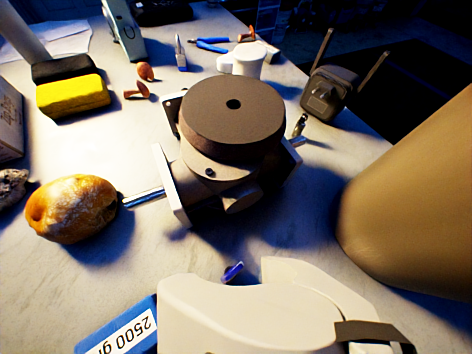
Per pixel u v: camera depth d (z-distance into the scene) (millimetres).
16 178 253
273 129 196
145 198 219
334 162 321
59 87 334
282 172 255
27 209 205
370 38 2568
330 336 54
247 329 59
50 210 195
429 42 2591
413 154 137
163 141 327
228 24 582
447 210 109
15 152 286
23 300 203
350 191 225
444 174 110
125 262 226
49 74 355
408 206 135
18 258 223
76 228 207
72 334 190
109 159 302
